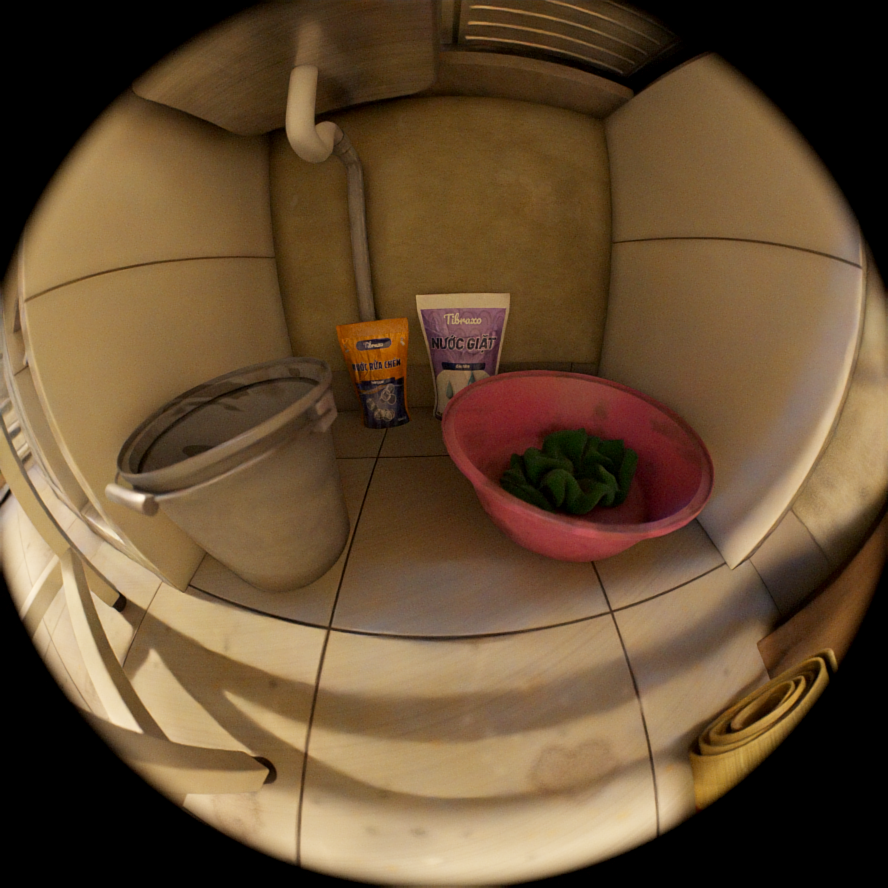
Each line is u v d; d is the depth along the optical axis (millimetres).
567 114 265
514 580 258
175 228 176
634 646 162
